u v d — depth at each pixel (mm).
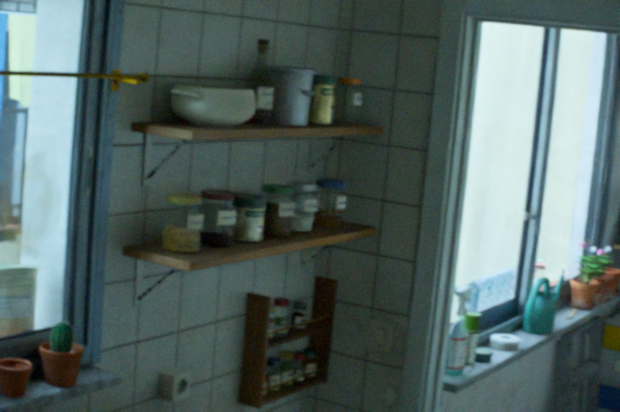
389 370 2938
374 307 2953
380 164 2919
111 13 2159
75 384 2116
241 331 2753
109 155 2219
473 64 2803
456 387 3053
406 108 2868
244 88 2408
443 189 2809
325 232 2744
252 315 2741
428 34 2820
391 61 2883
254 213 2485
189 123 2378
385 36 2888
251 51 2615
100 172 2203
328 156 2996
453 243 2863
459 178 2843
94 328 2252
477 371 3199
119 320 2337
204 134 2225
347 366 3009
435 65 2815
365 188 2947
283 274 2885
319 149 2950
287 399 2998
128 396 2398
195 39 2424
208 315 2620
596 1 2557
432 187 2825
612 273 4435
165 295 2465
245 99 2305
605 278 4292
